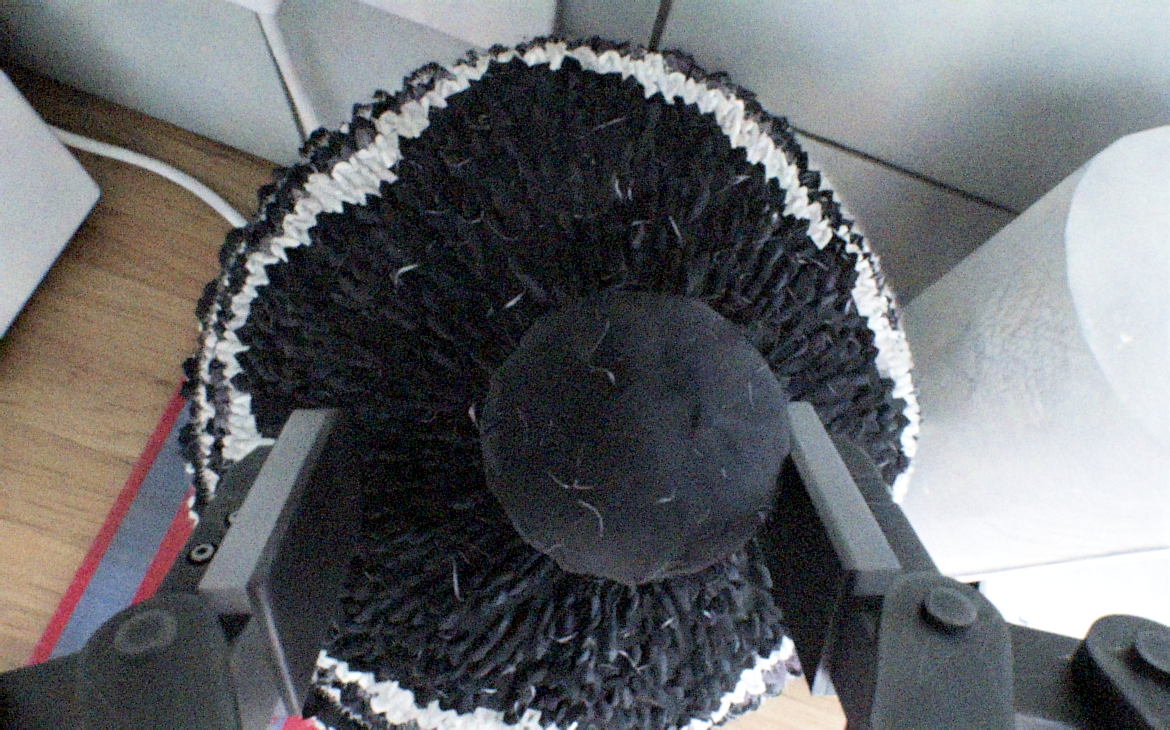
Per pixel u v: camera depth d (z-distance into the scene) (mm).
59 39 348
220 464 133
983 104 219
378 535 117
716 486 86
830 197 143
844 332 133
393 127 136
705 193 122
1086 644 71
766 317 125
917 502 227
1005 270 182
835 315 133
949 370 199
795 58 226
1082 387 158
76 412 333
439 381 116
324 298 124
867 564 81
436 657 123
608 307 92
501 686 123
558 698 124
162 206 373
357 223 124
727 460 86
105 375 341
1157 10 180
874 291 143
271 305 129
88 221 364
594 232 118
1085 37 192
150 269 361
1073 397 161
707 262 121
